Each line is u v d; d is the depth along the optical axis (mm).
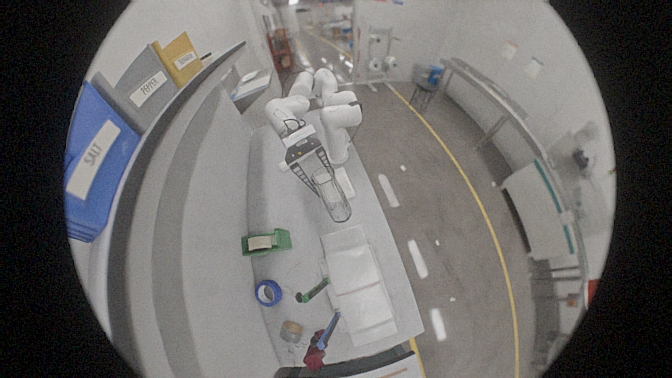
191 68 176
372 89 2420
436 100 2292
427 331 815
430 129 1892
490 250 1063
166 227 210
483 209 1291
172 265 190
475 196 1376
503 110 1016
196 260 277
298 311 461
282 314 452
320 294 496
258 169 787
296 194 702
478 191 1402
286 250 583
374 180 1550
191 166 352
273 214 660
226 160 585
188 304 179
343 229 616
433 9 1163
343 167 719
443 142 1772
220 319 248
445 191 1440
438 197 1415
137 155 70
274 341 386
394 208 1398
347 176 695
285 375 362
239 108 848
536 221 770
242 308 363
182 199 291
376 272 516
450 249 1155
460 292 937
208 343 157
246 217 650
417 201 1413
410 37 1745
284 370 386
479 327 685
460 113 2125
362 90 2416
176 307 142
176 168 283
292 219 646
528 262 835
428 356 670
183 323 133
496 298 787
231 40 764
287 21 8238
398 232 1289
